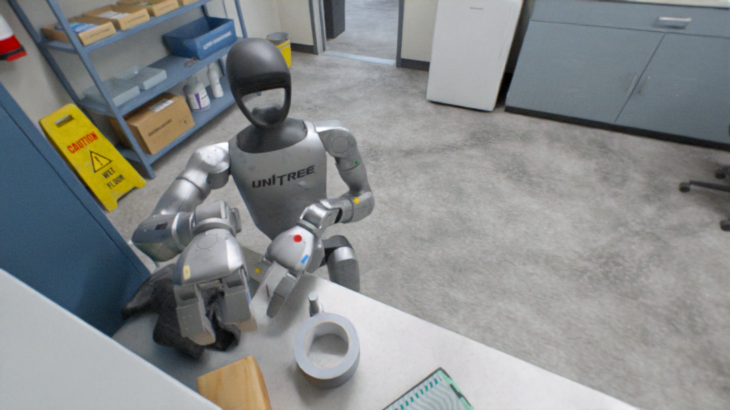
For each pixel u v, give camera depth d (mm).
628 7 2046
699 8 1919
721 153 2325
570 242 1867
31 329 194
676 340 1475
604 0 2073
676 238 1850
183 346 600
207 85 3150
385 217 2066
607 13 2105
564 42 2297
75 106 2018
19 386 172
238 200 2238
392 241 1934
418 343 632
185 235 550
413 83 3269
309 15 3610
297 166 730
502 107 2883
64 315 199
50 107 2109
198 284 416
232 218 507
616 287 1665
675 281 1671
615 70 2272
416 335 643
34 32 1920
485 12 2345
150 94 2246
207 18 2873
